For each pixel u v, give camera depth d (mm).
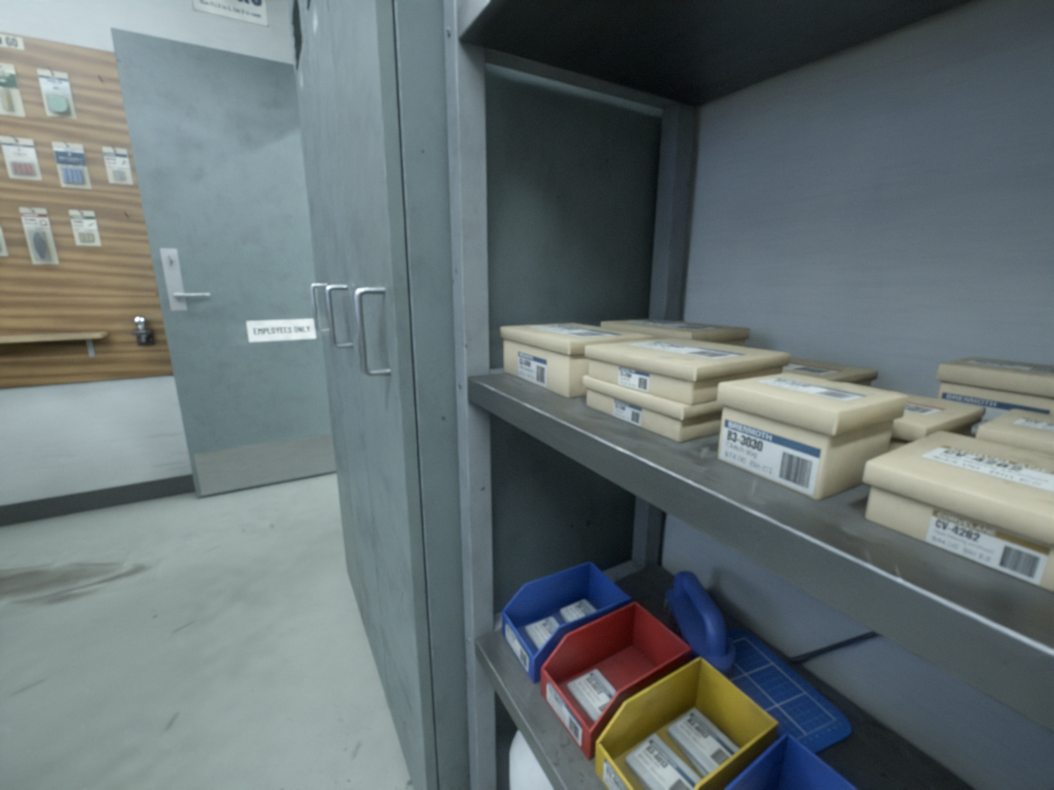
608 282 723
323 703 1167
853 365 541
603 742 482
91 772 993
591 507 813
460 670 742
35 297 1873
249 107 2015
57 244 1873
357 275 749
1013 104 402
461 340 569
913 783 476
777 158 589
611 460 341
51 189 1829
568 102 622
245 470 2322
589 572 736
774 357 374
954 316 455
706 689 544
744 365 353
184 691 1195
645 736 521
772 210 603
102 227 1931
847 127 516
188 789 963
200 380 2143
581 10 428
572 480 776
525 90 588
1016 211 408
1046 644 152
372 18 500
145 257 2023
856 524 228
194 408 2155
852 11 424
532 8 425
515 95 583
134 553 1797
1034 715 154
